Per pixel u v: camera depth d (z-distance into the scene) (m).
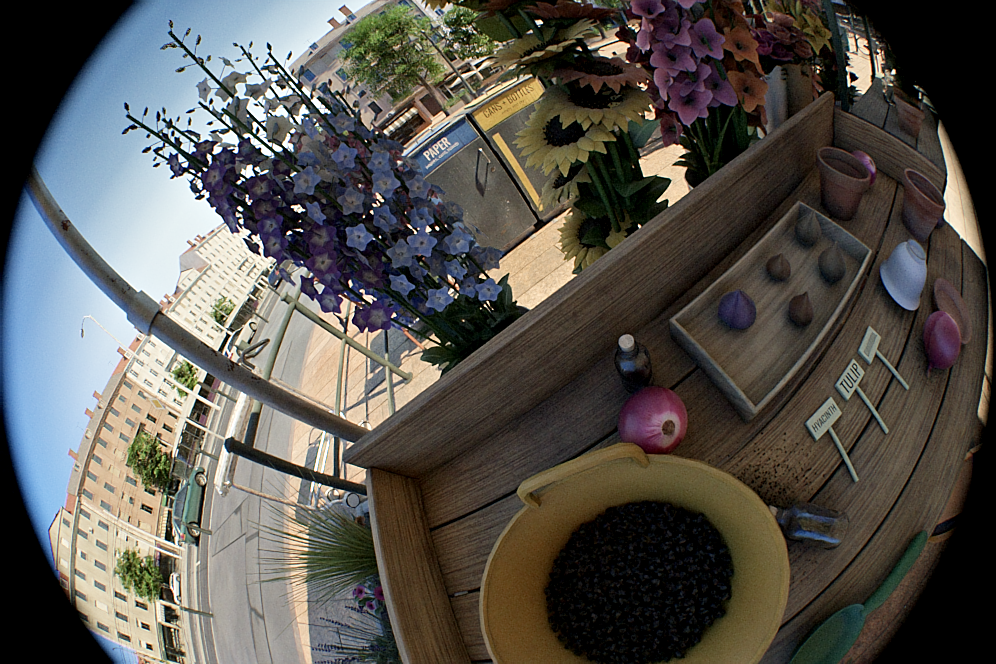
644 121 0.326
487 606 0.188
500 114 1.375
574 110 0.245
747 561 0.125
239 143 0.156
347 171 0.254
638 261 0.270
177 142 0.103
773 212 0.291
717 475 0.153
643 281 0.292
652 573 0.192
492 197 1.724
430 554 0.326
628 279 0.283
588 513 0.251
